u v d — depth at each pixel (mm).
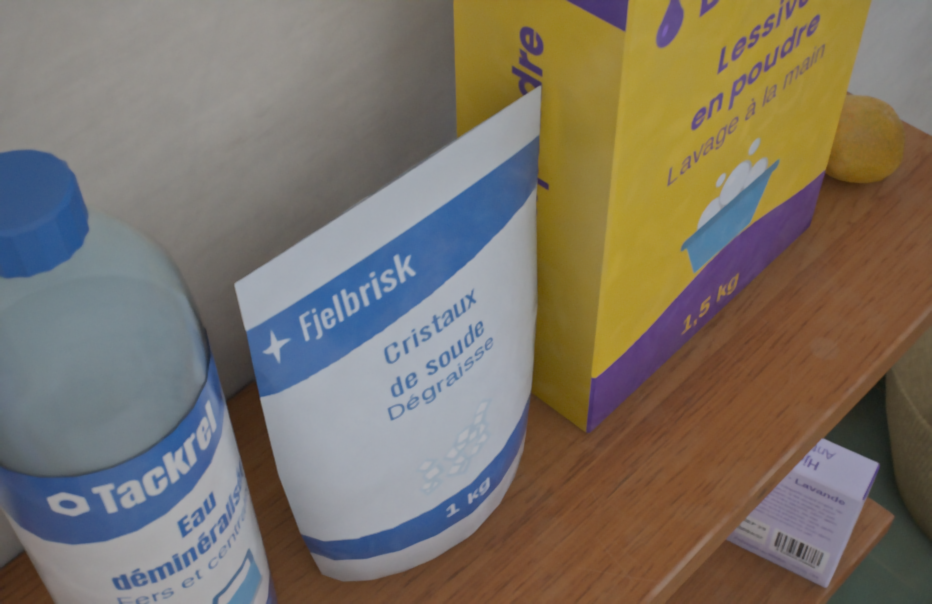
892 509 1495
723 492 582
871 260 674
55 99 448
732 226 598
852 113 678
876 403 1596
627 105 452
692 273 592
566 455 597
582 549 564
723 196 569
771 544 922
